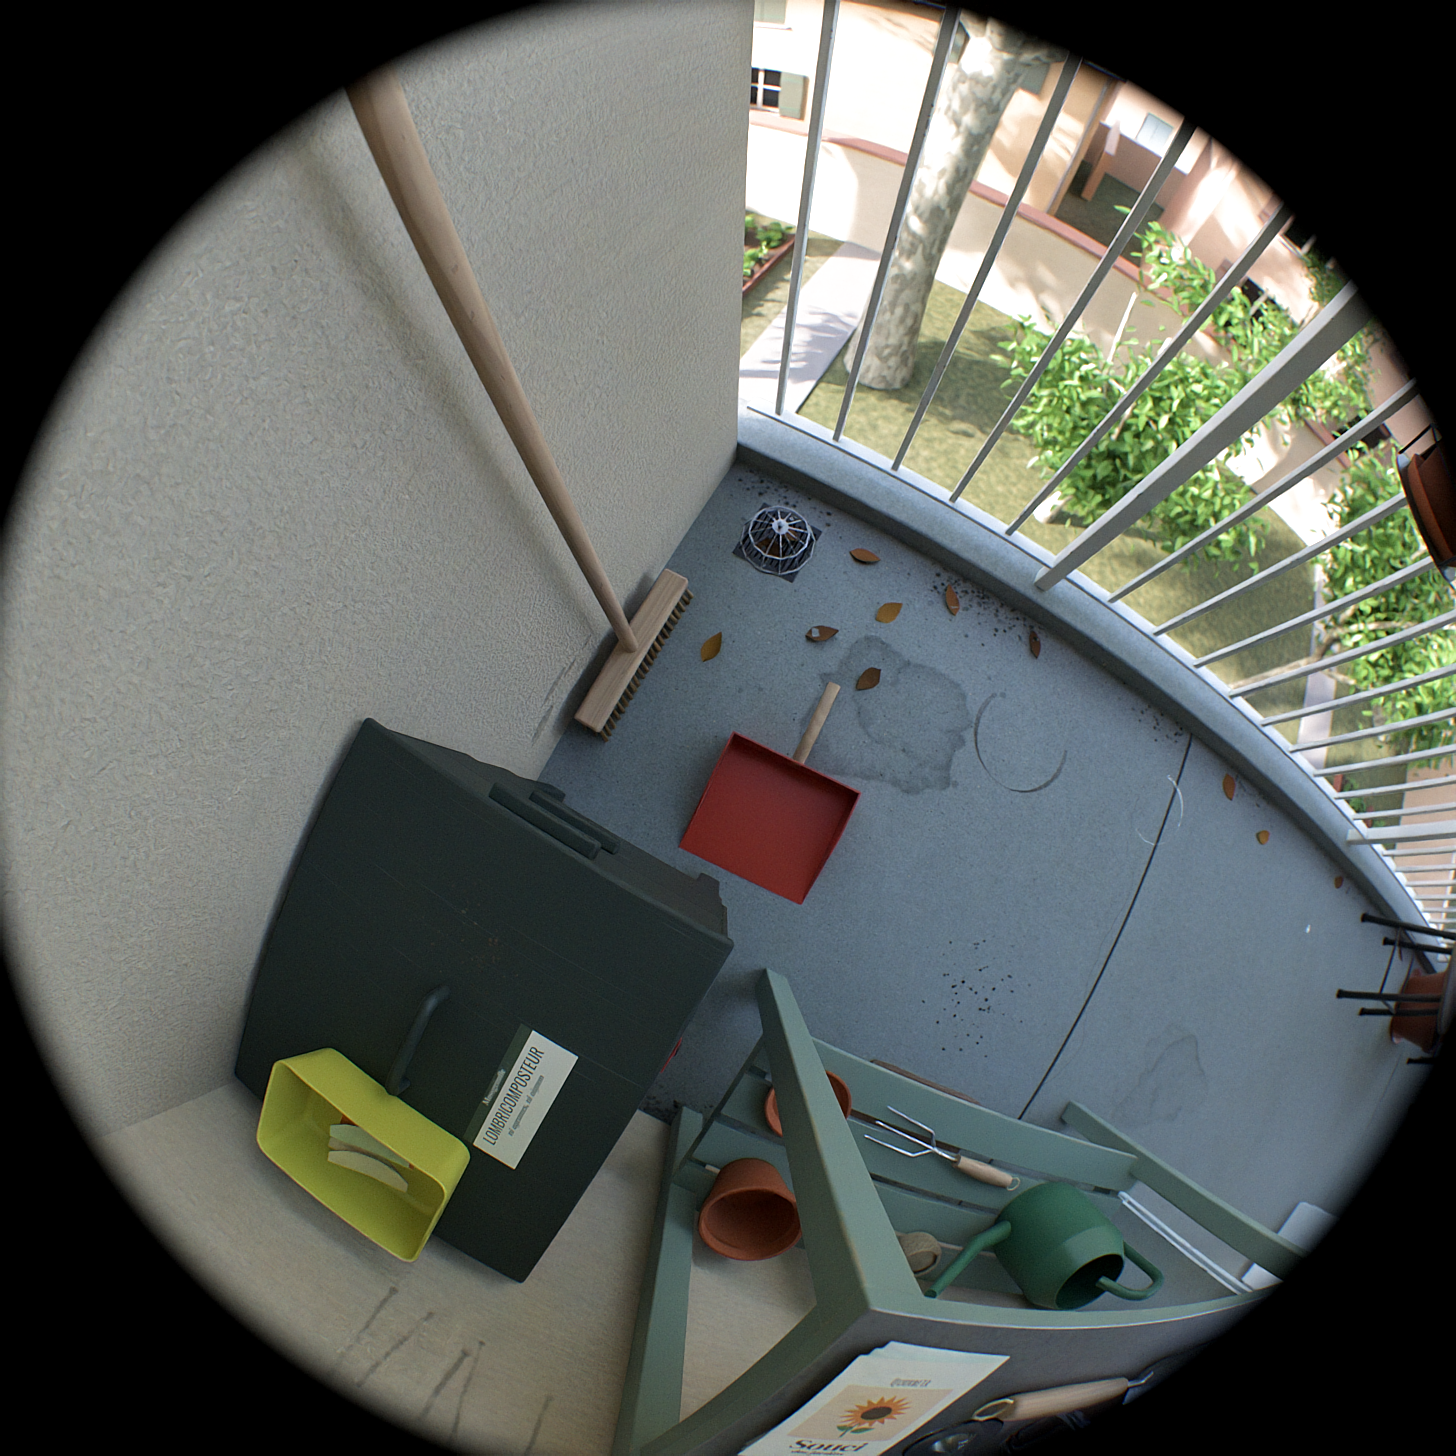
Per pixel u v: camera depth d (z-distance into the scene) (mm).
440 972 421
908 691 1037
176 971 308
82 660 170
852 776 1015
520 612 652
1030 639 1046
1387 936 980
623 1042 418
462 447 405
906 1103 695
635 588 978
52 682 151
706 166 404
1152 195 283
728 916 980
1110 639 999
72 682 167
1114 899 993
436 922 427
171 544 205
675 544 1047
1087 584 933
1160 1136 920
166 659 234
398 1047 410
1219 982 970
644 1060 417
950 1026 959
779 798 1005
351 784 439
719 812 1000
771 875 988
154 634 218
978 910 988
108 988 227
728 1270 576
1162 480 613
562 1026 419
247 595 280
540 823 462
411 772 442
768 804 1003
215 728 296
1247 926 987
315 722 402
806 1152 382
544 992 422
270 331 190
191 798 292
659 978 426
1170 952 980
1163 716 1044
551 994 422
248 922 395
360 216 185
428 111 156
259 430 225
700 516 1073
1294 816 1009
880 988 968
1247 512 558
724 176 439
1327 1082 922
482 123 193
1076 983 971
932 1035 957
